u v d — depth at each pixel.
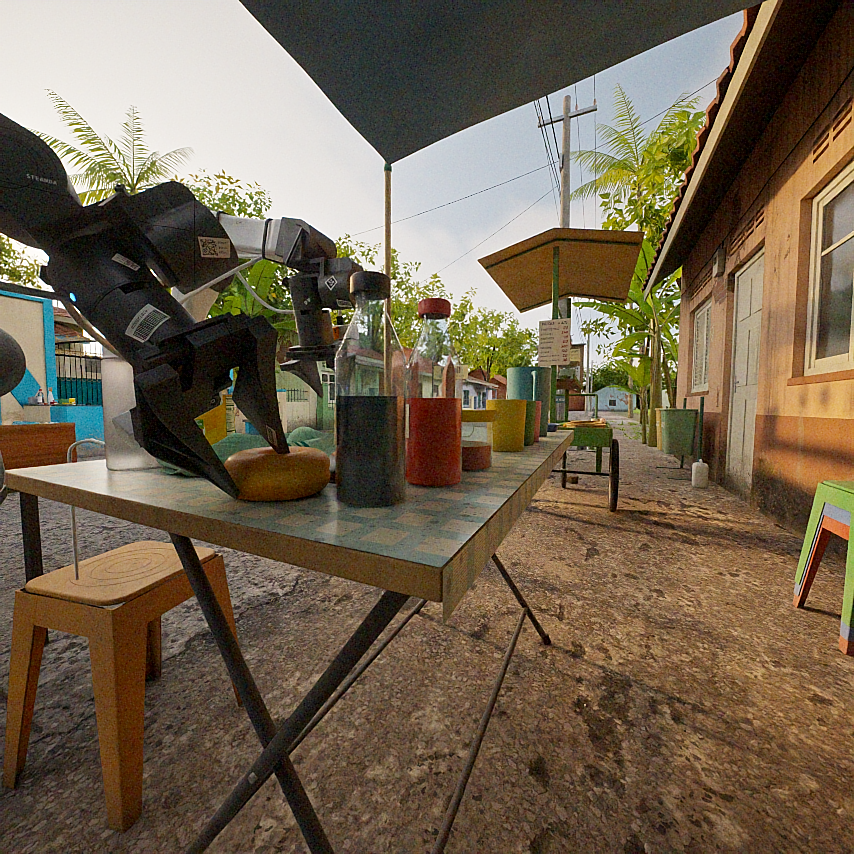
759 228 2.873
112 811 0.657
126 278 0.255
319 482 0.323
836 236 2.050
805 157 2.216
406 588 0.193
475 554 0.234
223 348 0.262
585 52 1.443
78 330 10.742
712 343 4.022
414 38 1.306
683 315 5.453
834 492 1.276
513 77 1.515
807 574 1.379
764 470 2.674
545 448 0.712
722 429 3.673
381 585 0.200
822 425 1.993
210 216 0.285
